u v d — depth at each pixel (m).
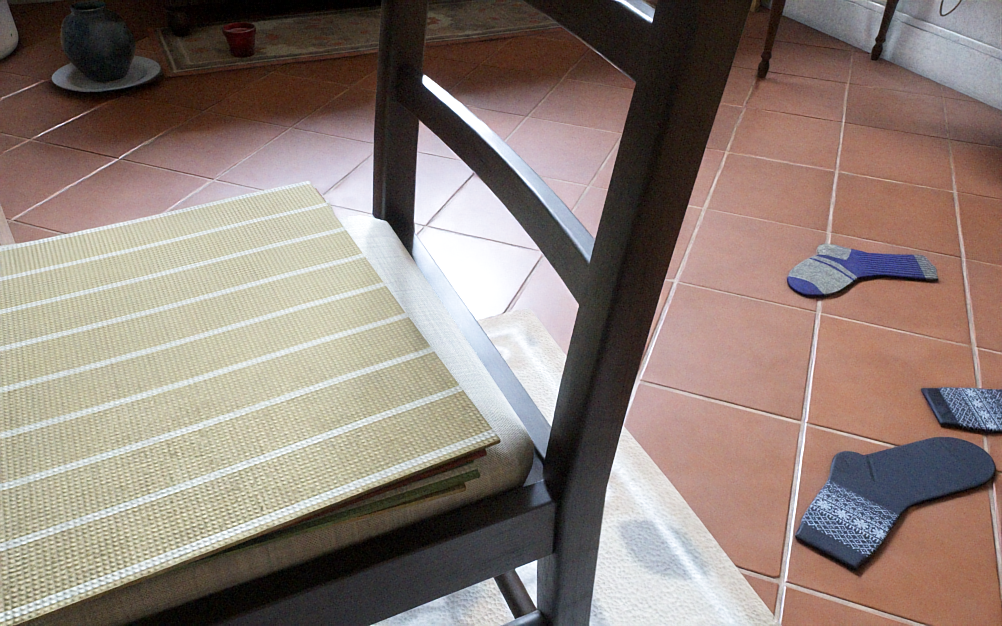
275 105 2.093
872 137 2.033
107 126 1.965
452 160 1.869
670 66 0.357
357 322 0.582
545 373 1.268
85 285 0.609
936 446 1.170
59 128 1.949
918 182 1.843
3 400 0.510
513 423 0.540
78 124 1.969
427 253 0.745
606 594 0.957
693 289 1.479
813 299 1.464
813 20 2.716
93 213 1.637
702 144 0.383
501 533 0.513
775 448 1.166
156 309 0.590
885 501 1.086
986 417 1.218
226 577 0.458
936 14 2.318
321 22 2.617
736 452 1.158
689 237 1.626
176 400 0.514
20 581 0.406
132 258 0.639
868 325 1.406
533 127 2.027
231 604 0.453
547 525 0.531
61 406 0.507
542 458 0.548
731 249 1.592
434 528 0.498
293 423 0.499
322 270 0.635
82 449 0.478
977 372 1.316
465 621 0.923
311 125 2.001
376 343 0.563
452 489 0.475
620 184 0.402
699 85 0.362
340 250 0.658
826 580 0.991
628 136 0.391
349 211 1.671
